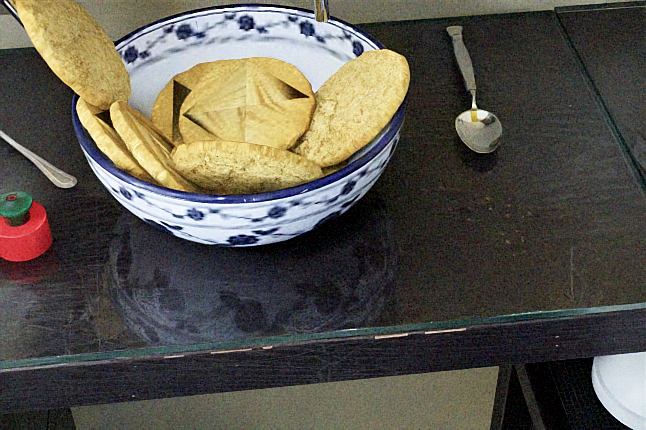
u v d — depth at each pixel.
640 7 0.854
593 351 0.627
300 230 0.603
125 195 0.591
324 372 0.612
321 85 0.681
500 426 1.165
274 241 0.611
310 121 0.655
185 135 0.656
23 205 0.623
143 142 0.583
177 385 0.605
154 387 0.604
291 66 0.677
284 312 0.610
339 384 1.140
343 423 1.187
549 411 0.990
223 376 0.604
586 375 1.018
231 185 0.599
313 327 0.601
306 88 0.663
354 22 0.838
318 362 0.606
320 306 0.613
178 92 0.694
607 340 0.622
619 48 0.810
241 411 1.152
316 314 0.609
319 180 0.573
